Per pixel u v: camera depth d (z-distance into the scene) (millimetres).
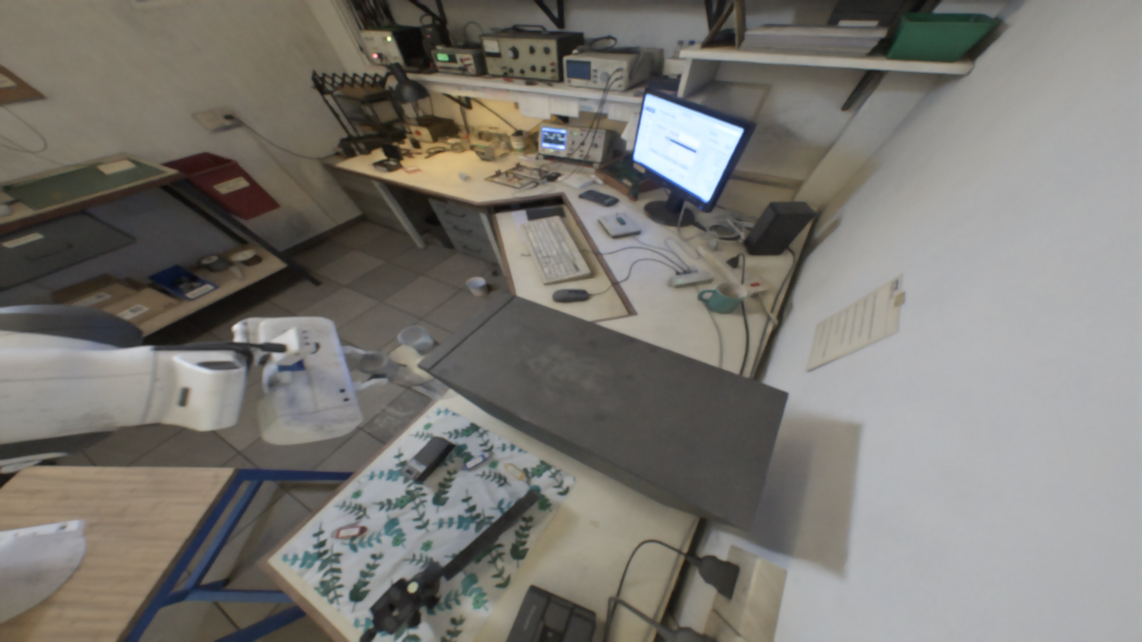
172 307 1588
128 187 1207
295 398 327
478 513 569
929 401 300
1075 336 221
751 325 851
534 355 396
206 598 919
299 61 1775
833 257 811
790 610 308
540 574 511
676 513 563
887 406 345
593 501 579
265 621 736
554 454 636
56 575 536
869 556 266
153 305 1527
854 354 464
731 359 780
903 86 894
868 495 302
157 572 549
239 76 1625
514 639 443
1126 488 162
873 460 320
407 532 552
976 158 466
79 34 1239
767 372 767
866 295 530
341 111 2008
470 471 617
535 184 1439
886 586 240
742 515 276
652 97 978
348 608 488
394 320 1803
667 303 914
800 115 1155
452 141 1750
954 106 655
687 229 1167
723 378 368
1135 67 304
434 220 2165
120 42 1316
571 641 428
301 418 314
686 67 936
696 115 864
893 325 417
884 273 520
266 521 1150
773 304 896
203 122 1587
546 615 452
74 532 583
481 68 1279
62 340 280
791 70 1066
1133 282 209
